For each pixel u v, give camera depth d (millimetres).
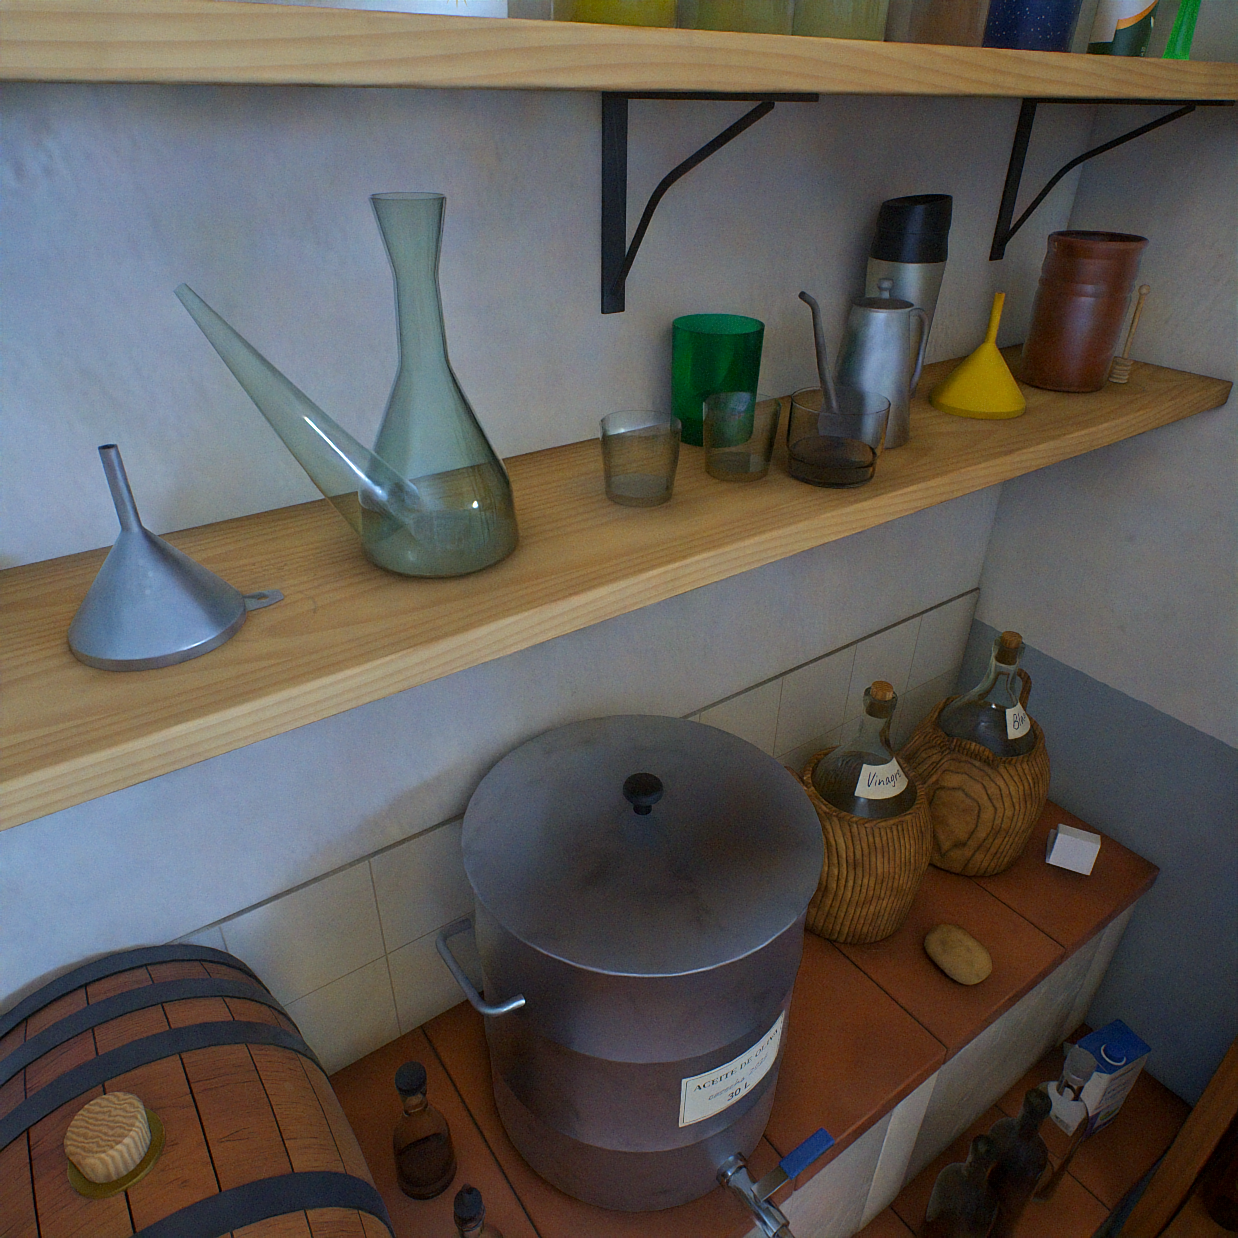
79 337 586
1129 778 1328
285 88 594
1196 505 1142
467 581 608
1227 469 1101
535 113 699
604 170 749
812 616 1215
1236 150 1001
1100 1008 1492
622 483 764
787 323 954
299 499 721
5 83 513
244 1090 675
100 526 643
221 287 623
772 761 923
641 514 708
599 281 797
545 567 627
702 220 834
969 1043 1160
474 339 751
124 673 507
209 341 633
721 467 800
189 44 347
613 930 727
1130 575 1239
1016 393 937
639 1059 763
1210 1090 1055
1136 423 961
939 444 860
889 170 945
